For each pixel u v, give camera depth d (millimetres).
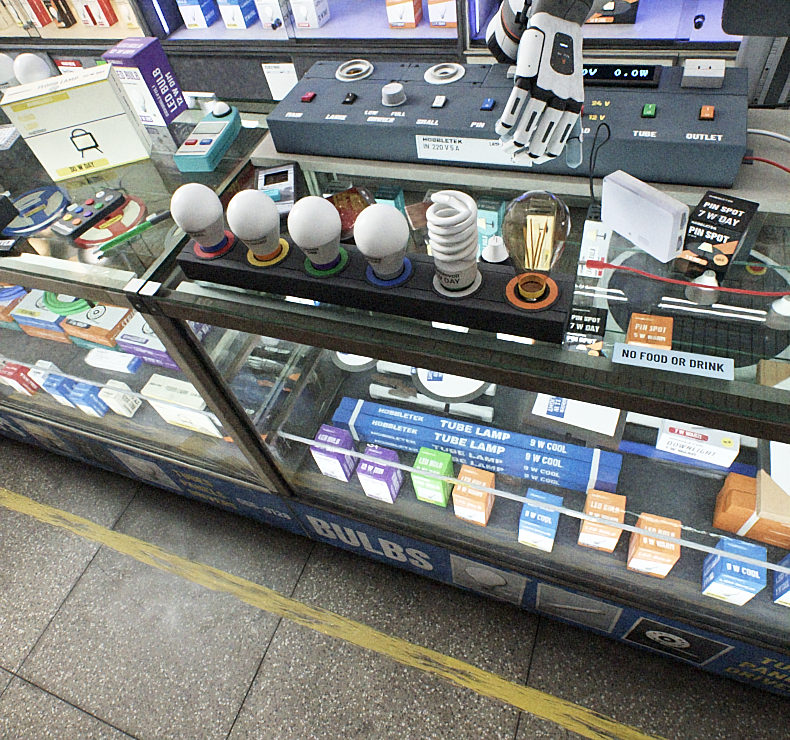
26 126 881
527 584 1103
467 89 793
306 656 1323
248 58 2151
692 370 542
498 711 1200
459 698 1225
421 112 773
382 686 1262
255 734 1240
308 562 1463
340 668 1297
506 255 643
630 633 1115
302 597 1410
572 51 567
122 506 1649
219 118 954
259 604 1413
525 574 1061
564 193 734
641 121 683
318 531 1345
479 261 657
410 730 1202
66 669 1386
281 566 1467
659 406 544
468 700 1221
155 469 1434
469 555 1094
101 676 1363
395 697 1244
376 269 618
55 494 1710
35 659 1412
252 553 1501
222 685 1311
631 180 628
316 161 841
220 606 1426
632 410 564
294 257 681
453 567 1187
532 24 561
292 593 1419
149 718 1291
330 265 652
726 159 642
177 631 1403
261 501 1315
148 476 1522
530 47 555
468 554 1092
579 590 1027
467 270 577
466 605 1341
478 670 1252
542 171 736
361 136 793
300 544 1496
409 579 1398
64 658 1403
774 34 878
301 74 2106
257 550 1504
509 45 779
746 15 872
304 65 2073
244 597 1431
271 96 2249
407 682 1259
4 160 996
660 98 707
